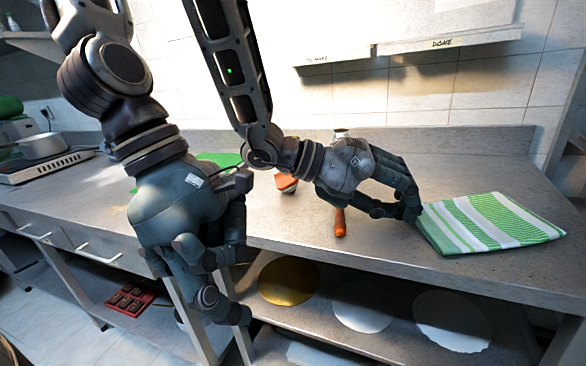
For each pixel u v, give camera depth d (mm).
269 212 707
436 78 831
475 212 580
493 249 477
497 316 750
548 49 700
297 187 819
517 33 622
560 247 473
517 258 463
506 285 423
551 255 459
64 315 1608
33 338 1487
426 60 820
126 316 1301
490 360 653
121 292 1423
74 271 1669
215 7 326
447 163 837
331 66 942
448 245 490
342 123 1023
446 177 756
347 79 940
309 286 924
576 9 648
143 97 305
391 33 809
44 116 1892
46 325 1558
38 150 1296
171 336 1171
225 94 395
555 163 781
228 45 346
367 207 556
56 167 1296
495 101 798
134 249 733
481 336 698
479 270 450
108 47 272
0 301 1790
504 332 708
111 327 1487
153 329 1215
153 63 1263
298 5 877
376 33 825
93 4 277
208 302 323
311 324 800
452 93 833
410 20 776
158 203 293
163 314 1284
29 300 1763
